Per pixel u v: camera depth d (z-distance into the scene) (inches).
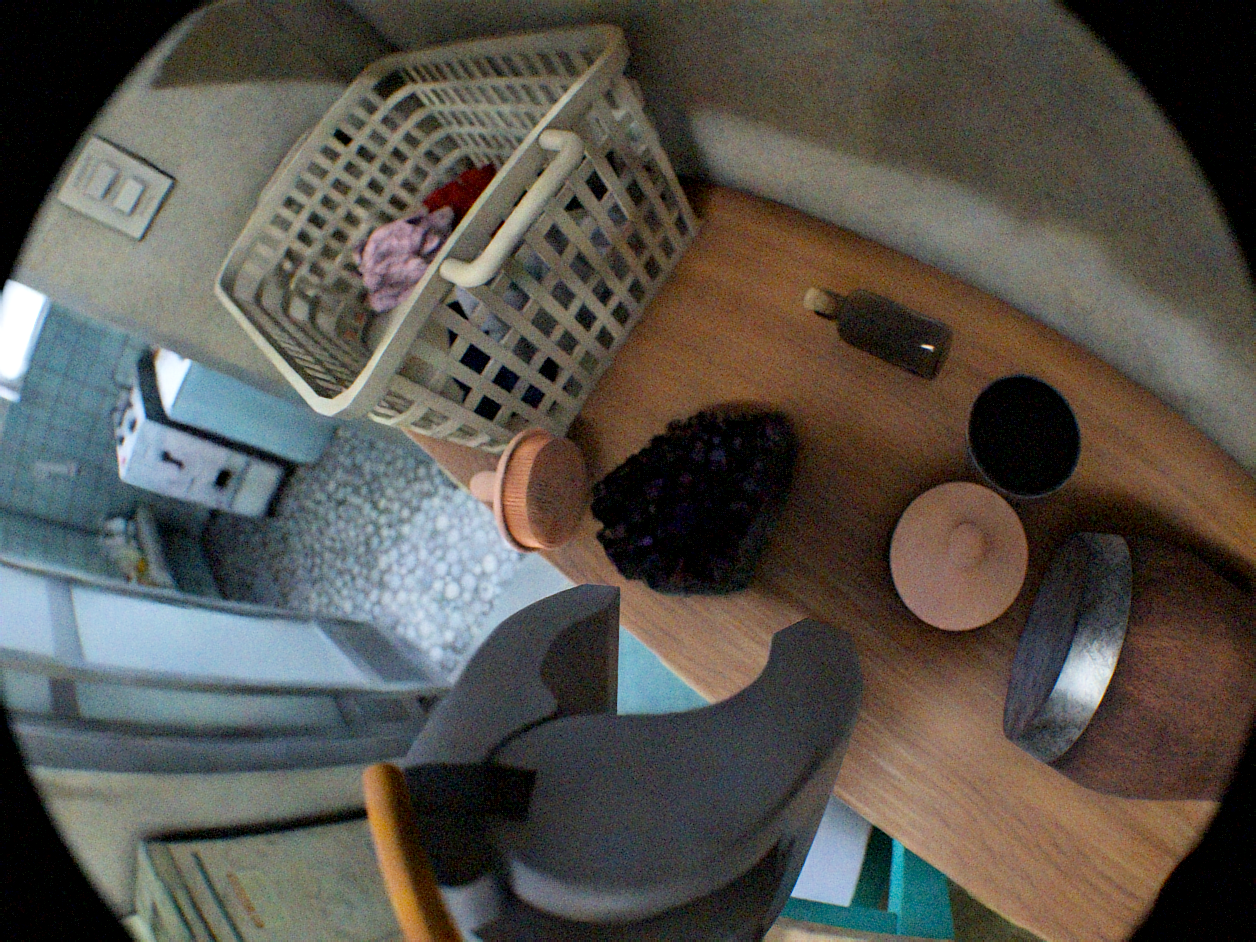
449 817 3.27
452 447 20.12
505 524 14.88
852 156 12.35
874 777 12.26
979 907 31.64
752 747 4.07
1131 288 8.81
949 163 10.15
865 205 14.08
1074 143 6.87
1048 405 11.25
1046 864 9.59
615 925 3.04
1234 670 5.40
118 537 68.98
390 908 37.68
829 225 15.87
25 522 55.06
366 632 58.16
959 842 10.86
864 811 12.13
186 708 33.25
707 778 3.76
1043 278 11.21
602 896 2.92
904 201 12.69
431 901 2.40
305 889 33.61
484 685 4.68
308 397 11.76
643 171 13.89
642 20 11.23
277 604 73.32
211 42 12.26
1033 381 11.51
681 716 4.42
